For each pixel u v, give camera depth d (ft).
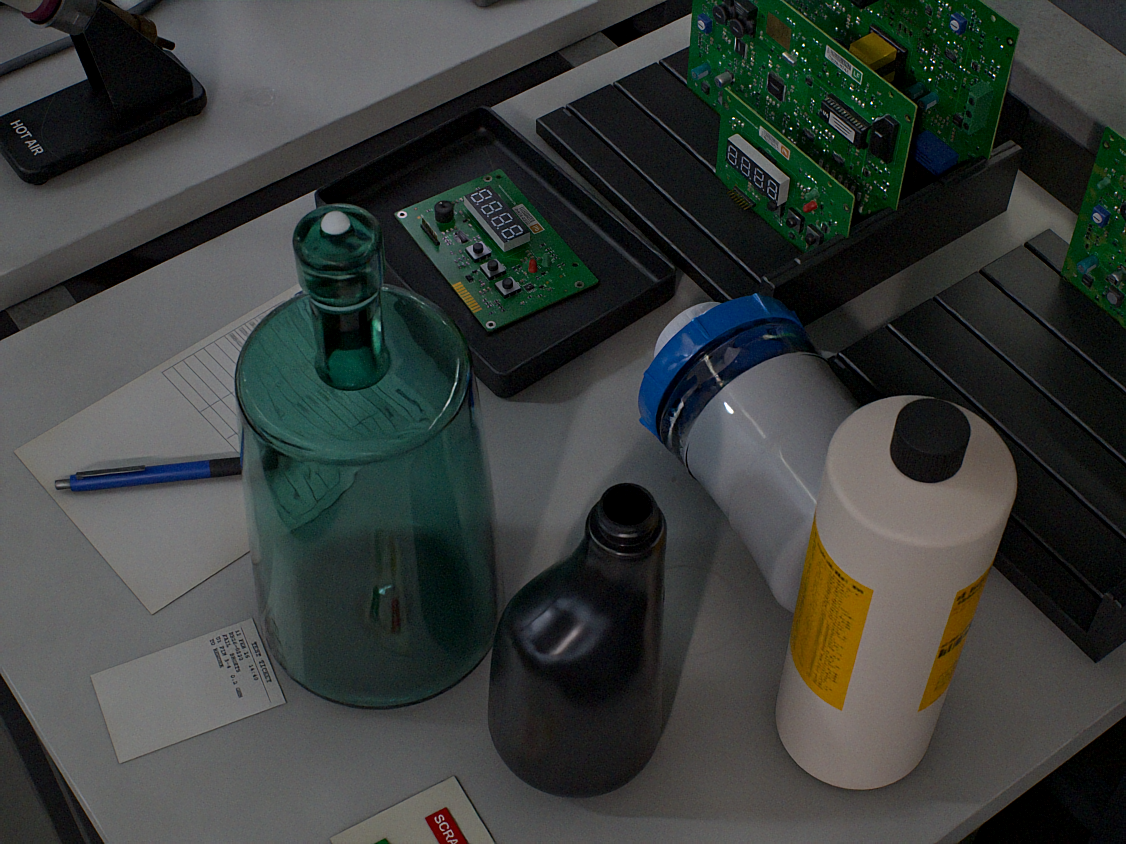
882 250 3.599
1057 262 3.667
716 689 3.079
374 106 4.035
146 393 3.483
